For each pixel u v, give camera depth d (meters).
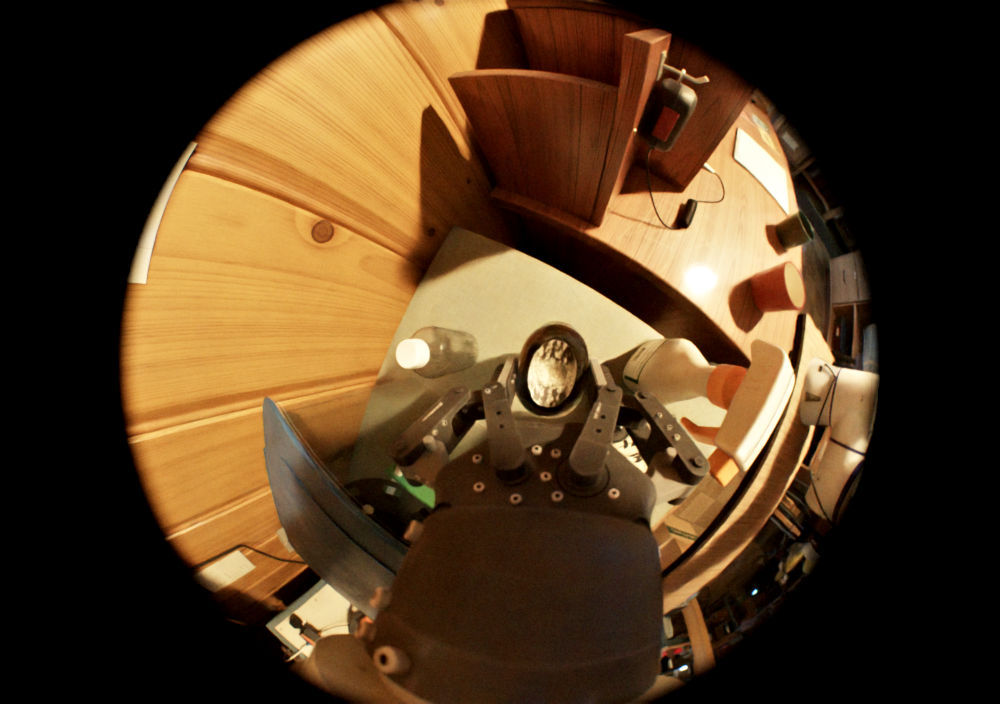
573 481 0.064
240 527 0.119
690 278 0.247
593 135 0.118
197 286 0.052
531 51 0.082
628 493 0.057
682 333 0.430
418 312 0.344
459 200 0.293
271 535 0.200
